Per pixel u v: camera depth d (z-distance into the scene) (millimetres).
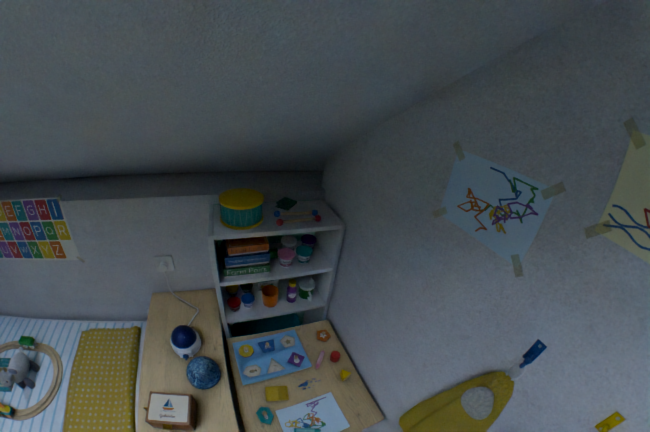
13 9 89
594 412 147
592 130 209
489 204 383
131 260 810
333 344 908
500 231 362
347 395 699
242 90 426
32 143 381
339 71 397
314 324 995
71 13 143
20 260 552
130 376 606
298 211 907
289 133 695
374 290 732
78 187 712
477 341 386
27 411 273
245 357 778
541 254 290
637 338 130
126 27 202
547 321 265
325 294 1018
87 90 290
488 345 361
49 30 145
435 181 504
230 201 718
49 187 655
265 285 1034
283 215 862
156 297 873
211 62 324
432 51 337
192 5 206
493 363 343
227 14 235
